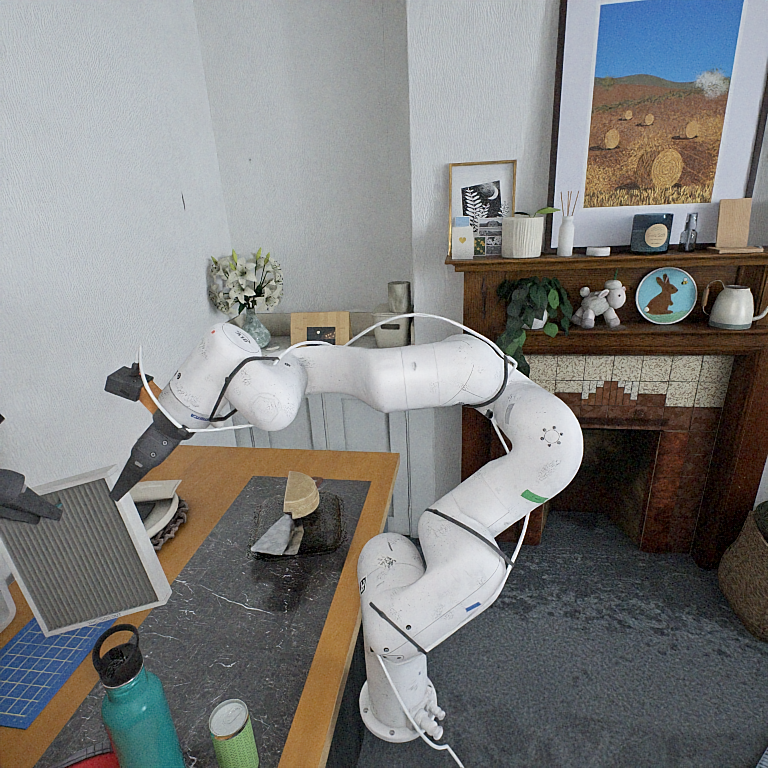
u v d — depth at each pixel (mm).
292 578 1067
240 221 2130
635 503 2156
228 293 2010
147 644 923
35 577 738
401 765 1380
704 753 1373
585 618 1821
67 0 1272
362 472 1466
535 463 603
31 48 1169
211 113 1986
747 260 1534
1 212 1100
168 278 1721
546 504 2288
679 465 1957
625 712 1490
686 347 1702
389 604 586
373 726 751
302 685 830
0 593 969
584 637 1745
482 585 574
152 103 1621
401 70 1828
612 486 2311
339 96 1892
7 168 1112
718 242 1564
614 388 1895
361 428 2135
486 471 657
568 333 1706
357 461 1529
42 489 702
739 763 1346
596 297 1697
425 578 578
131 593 757
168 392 616
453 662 1676
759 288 1636
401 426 2089
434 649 1727
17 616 1003
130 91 1514
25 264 1161
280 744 742
